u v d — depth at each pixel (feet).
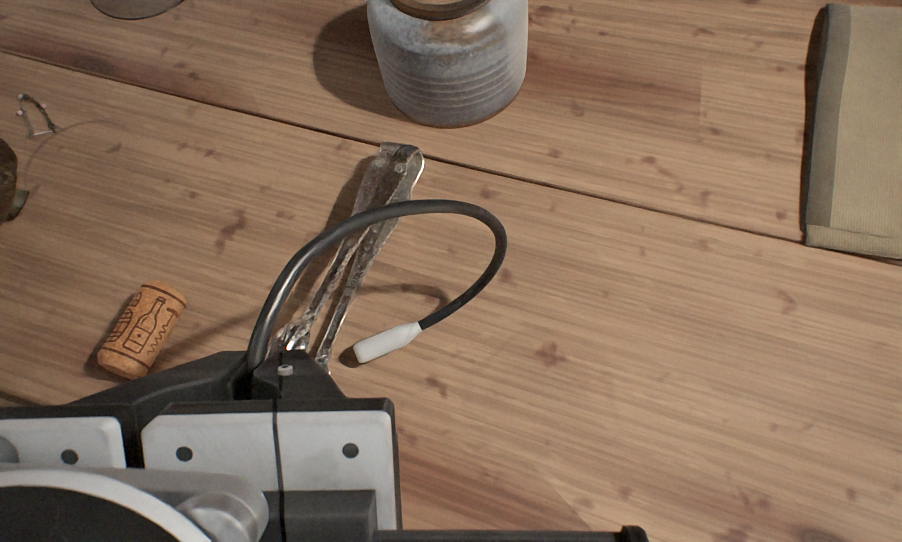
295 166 1.257
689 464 0.948
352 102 1.318
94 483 0.323
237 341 1.099
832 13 1.267
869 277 1.053
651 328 1.045
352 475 0.405
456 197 1.192
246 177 1.254
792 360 1.003
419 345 1.066
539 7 1.389
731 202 1.136
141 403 0.534
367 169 1.137
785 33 1.294
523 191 1.185
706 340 1.028
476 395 1.019
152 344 1.054
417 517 0.946
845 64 1.202
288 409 0.417
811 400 0.975
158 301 1.066
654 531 0.912
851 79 1.191
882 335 1.010
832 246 1.073
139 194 1.257
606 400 0.999
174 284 1.160
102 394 0.546
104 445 0.408
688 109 1.234
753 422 0.967
